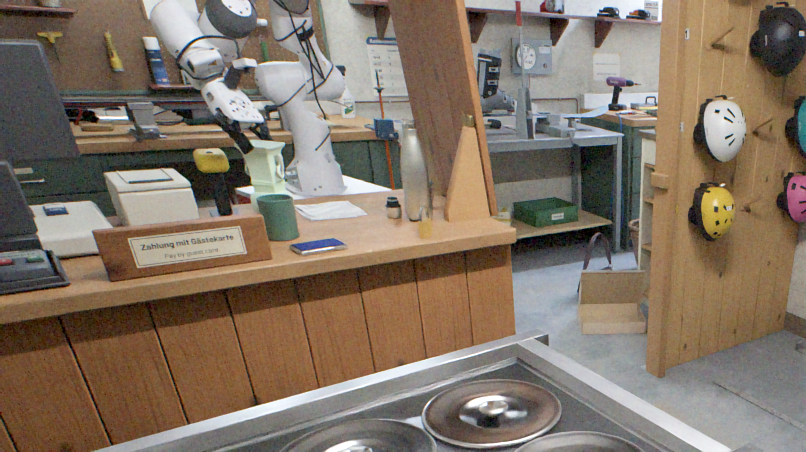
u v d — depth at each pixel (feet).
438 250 5.889
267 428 3.223
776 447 9.334
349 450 3.090
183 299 4.883
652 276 10.217
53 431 4.686
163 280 4.669
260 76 6.864
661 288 10.149
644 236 12.971
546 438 3.345
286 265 5.136
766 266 11.823
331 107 12.688
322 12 12.073
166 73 10.879
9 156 4.542
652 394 10.395
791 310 12.687
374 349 5.986
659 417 3.412
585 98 16.117
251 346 5.309
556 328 12.284
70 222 5.026
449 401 3.609
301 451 3.128
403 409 3.531
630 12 15.762
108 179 5.318
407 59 6.618
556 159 16.487
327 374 5.800
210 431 3.051
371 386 3.510
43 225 4.926
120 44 10.532
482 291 6.469
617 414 3.558
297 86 7.030
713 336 11.631
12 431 4.537
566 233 17.508
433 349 6.372
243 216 4.928
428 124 6.826
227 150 10.519
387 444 3.231
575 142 14.480
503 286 6.600
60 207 5.278
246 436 3.169
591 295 12.505
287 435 3.254
